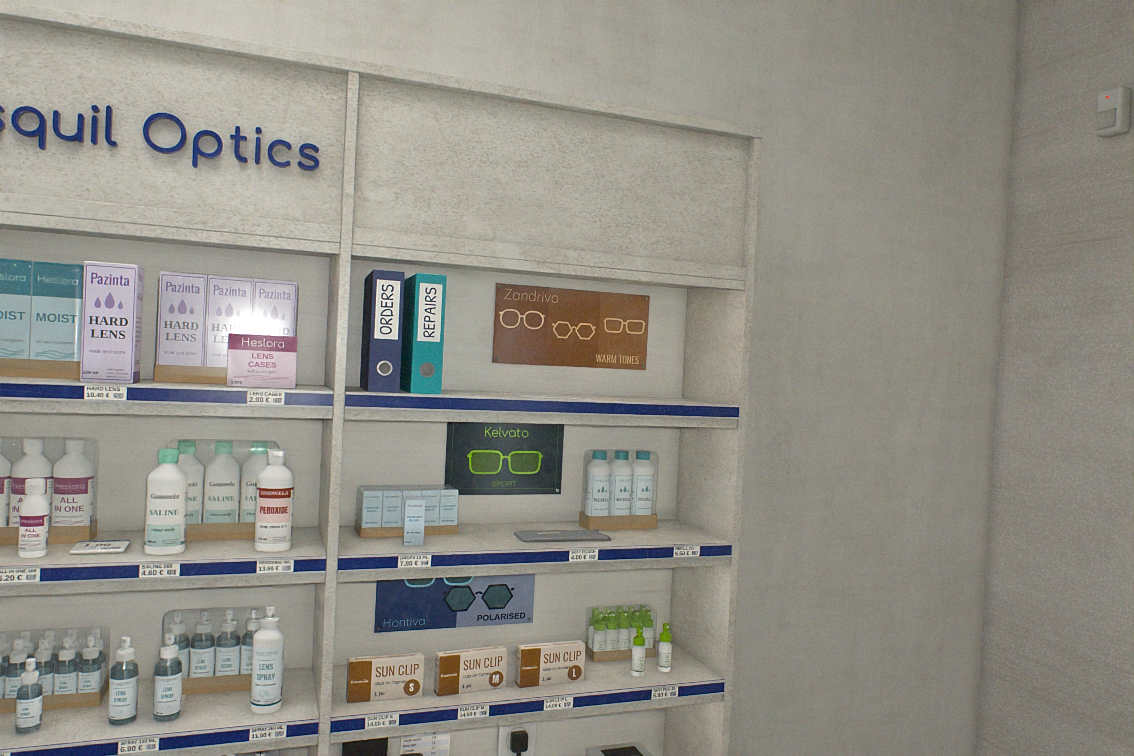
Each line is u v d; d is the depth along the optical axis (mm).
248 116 1348
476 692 1546
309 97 1380
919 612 2172
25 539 1286
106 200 1283
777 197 1978
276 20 1581
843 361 2060
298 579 1386
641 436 1864
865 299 2077
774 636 2019
